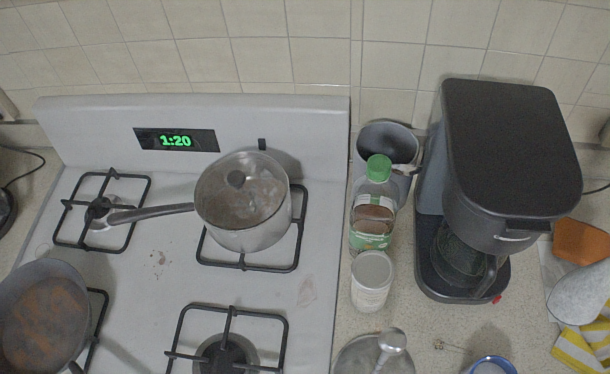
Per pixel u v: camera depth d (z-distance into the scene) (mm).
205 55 738
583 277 539
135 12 661
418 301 738
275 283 786
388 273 637
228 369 669
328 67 736
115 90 836
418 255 753
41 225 888
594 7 548
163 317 753
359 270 643
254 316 736
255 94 806
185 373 689
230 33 690
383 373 654
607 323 647
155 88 823
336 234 842
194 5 645
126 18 673
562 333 667
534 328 688
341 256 801
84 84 826
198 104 800
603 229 793
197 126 835
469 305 726
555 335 676
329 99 786
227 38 701
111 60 762
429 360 673
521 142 521
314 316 745
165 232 863
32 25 690
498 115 551
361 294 662
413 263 782
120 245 849
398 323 716
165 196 918
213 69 766
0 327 687
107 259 830
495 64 678
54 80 820
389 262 647
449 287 713
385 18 634
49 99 854
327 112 772
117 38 713
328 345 712
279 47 708
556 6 561
